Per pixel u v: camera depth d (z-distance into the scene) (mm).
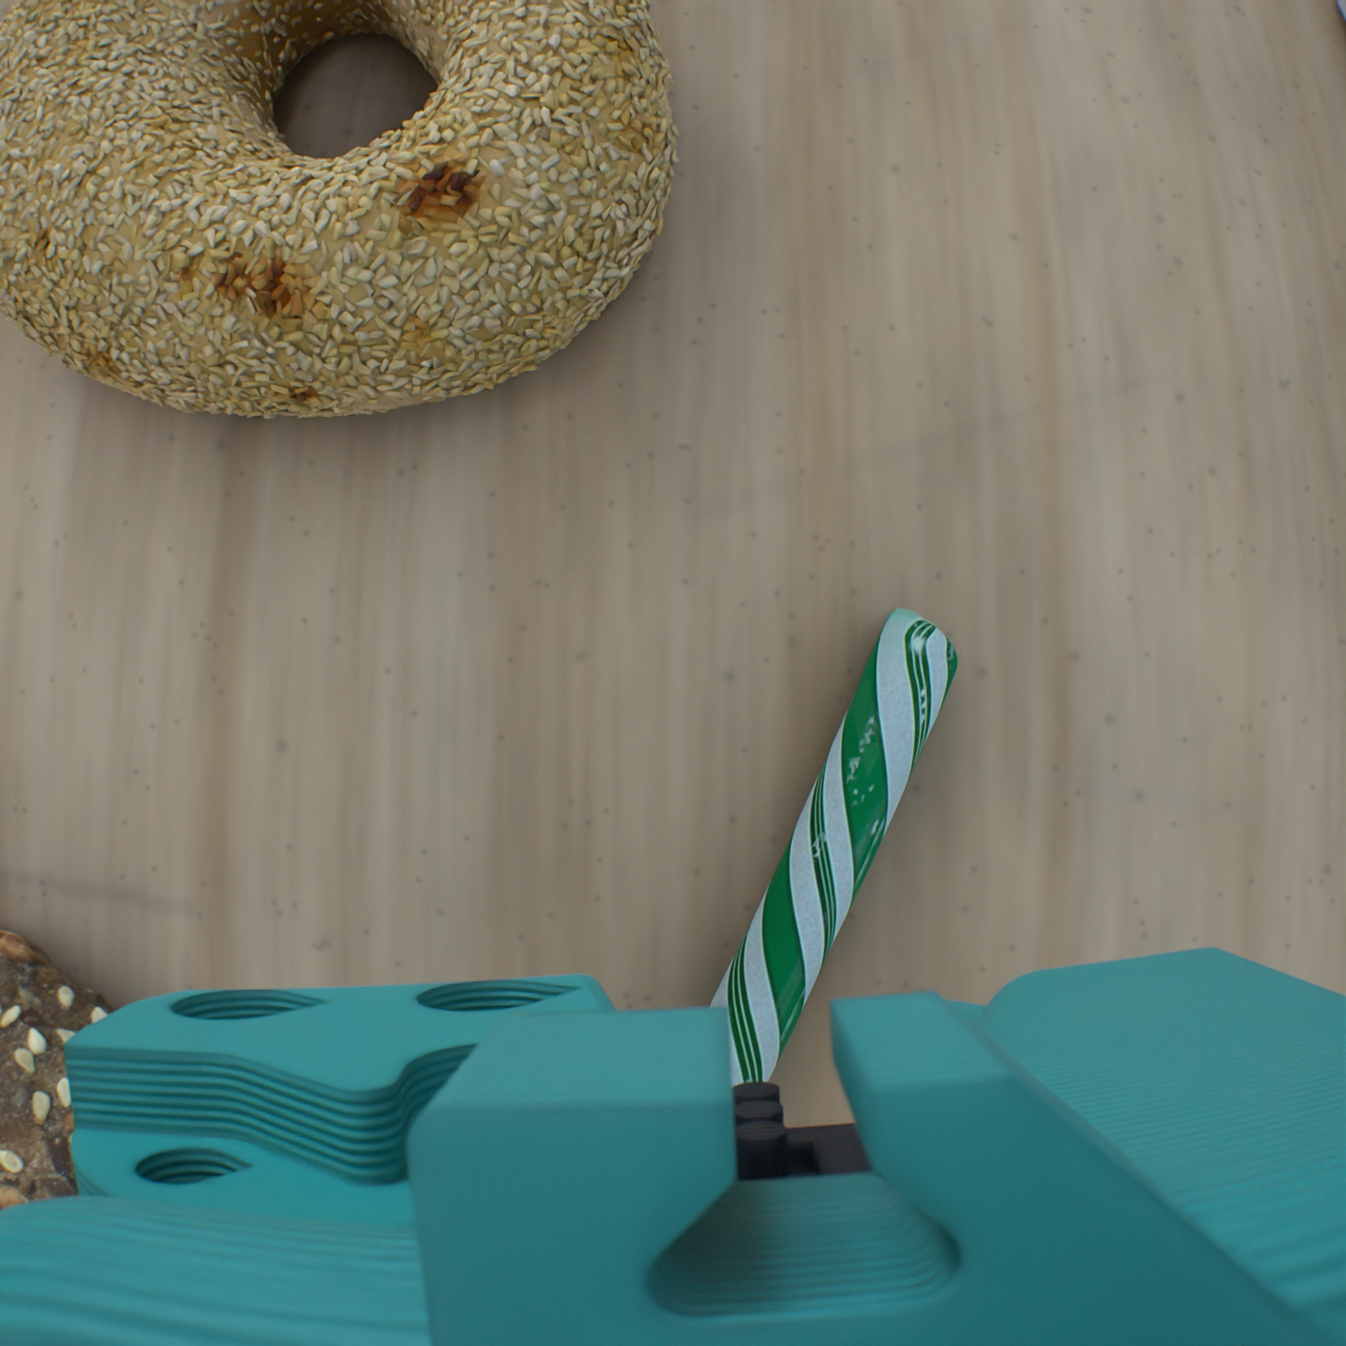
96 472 142
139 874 136
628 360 143
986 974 133
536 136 107
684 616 139
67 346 116
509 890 135
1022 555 140
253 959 134
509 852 136
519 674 138
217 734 138
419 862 136
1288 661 138
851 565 140
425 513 141
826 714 138
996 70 149
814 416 142
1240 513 140
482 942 135
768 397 142
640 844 136
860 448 142
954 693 138
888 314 144
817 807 127
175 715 138
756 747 137
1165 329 143
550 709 138
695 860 136
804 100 148
